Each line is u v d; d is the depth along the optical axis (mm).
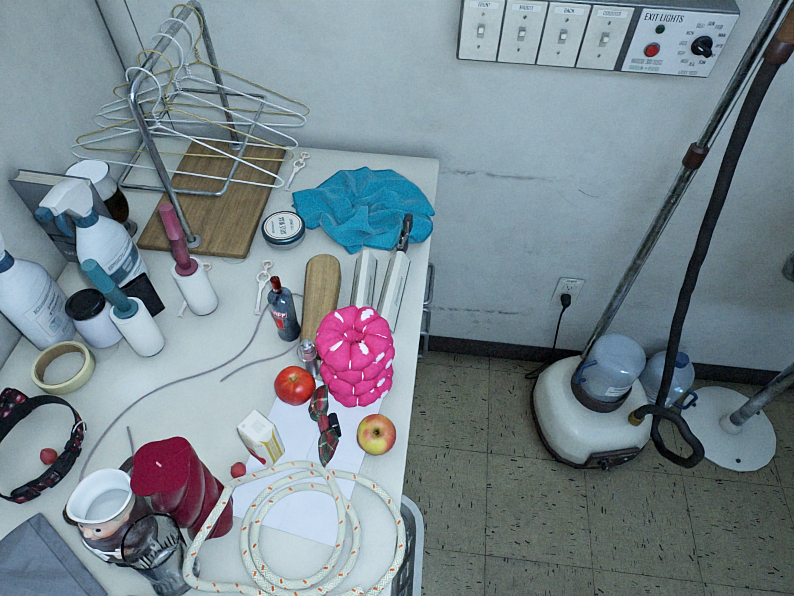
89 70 1081
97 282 781
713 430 1794
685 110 1123
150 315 905
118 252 932
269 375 927
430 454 1753
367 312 824
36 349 951
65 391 895
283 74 1162
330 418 830
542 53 1010
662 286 1564
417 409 1845
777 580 1549
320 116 1236
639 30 958
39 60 949
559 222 1411
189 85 1210
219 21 1084
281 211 1118
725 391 1884
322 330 806
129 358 943
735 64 1036
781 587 1539
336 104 1206
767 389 1597
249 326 985
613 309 1517
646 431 1616
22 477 819
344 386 835
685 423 1434
